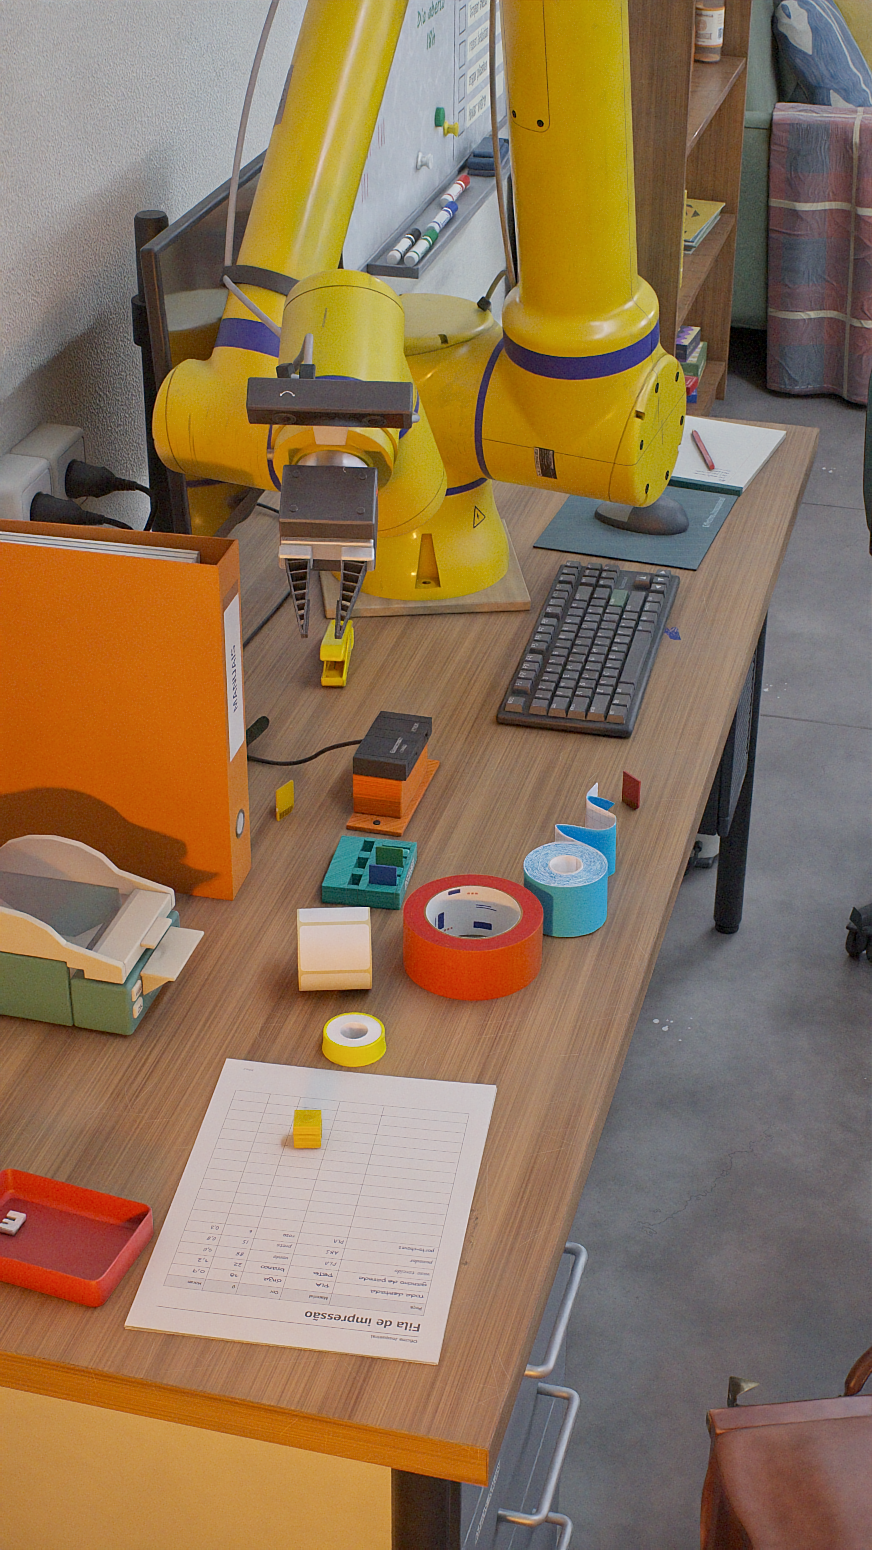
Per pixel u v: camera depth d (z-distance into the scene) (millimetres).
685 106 4022
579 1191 1684
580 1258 1832
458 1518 1643
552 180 2148
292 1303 1547
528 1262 1586
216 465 1984
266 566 2571
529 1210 1633
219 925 1946
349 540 1755
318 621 2451
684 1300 2615
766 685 3922
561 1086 1757
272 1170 1668
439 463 1970
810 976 3174
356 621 2452
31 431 2271
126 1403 1501
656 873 2021
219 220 2201
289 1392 1478
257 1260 1584
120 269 2441
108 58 2333
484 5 3761
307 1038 1809
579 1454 2412
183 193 2592
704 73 4600
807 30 5162
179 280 2114
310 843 2062
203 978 1879
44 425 2283
